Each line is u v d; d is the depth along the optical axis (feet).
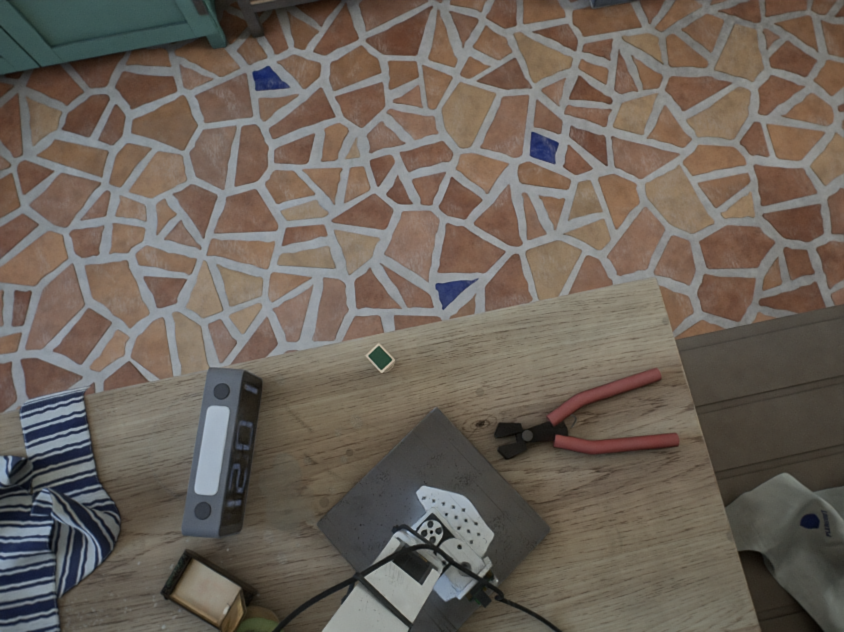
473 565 2.094
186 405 2.516
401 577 1.836
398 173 5.950
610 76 6.161
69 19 5.486
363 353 2.557
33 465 2.462
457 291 5.675
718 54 6.204
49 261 5.782
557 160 5.963
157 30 5.774
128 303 5.684
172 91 6.172
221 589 2.329
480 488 2.384
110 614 2.342
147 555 2.388
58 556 2.382
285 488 2.439
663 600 2.332
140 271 5.756
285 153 6.005
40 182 5.968
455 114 6.080
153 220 5.868
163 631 2.327
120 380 5.524
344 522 2.362
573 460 2.451
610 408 2.495
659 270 5.699
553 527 2.395
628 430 2.475
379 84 6.165
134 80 6.204
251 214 5.867
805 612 3.342
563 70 6.182
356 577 1.734
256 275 5.735
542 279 5.691
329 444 2.475
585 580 2.351
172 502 2.432
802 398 3.599
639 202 5.856
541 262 5.728
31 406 2.517
